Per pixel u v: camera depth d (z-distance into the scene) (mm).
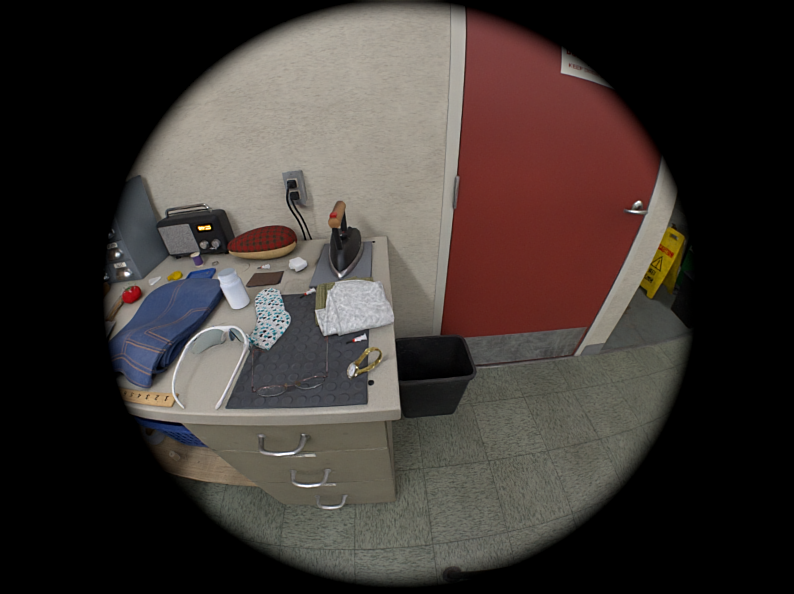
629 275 1217
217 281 678
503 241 1059
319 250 895
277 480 726
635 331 1736
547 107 761
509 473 1071
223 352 524
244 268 809
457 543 864
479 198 943
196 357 511
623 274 1208
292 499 873
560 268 1163
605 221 1027
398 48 649
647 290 2071
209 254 903
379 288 623
